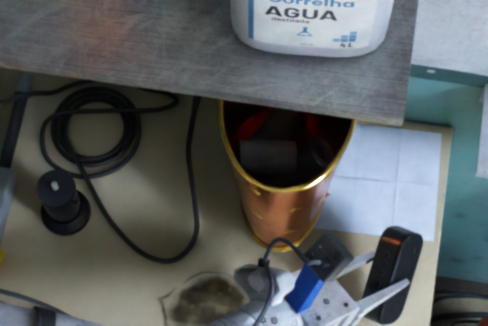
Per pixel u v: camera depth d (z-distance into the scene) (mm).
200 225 1770
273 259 1752
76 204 1717
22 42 1251
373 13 1155
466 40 1574
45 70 1249
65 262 1749
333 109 1226
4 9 1265
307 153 1638
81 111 1819
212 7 1265
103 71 1239
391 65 1242
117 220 1772
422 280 1741
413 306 1728
